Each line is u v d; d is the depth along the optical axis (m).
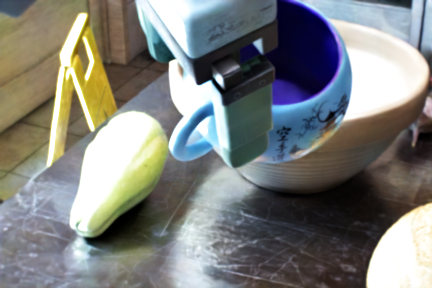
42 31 2.749
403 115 0.736
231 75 0.368
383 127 0.724
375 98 0.891
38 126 2.678
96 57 1.981
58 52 2.860
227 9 0.343
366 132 0.716
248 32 0.364
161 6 0.360
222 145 0.428
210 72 0.372
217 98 0.383
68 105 2.027
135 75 3.059
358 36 0.916
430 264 0.527
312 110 0.447
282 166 0.754
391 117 0.724
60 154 2.064
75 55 1.949
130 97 2.881
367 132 0.717
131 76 3.051
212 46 0.357
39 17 2.715
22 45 2.656
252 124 0.412
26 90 2.710
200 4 0.339
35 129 2.658
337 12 2.865
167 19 0.362
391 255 0.558
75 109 2.794
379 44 0.897
